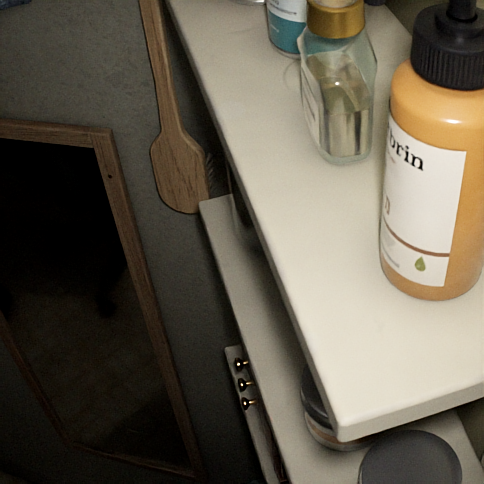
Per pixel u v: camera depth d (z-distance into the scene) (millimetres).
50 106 872
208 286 1050
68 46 794
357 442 494
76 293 1155
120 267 1067
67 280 1135
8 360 1435
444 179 250
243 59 425
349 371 285
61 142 895
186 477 1581
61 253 1085
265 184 356
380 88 397
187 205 874
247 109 394
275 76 412
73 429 1583
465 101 233
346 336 296
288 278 318
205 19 459
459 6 219
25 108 886
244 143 376
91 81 824
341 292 310
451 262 282
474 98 233
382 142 368
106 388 1375
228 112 394
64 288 1154
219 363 1199
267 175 360
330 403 279
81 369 1347
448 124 234
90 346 1270
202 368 1226
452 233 269
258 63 421
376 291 309
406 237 280
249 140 378
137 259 1029
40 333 1291
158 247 1017
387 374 282
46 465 1855
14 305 1245
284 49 420
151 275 1070
